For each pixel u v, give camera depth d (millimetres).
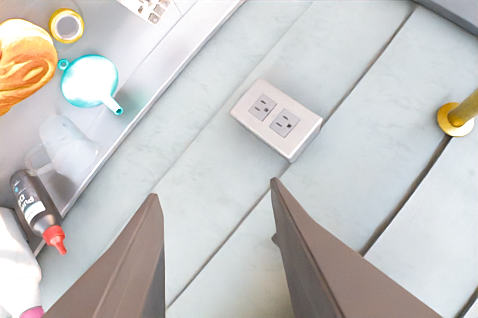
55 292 436
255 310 344
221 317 351
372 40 394
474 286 282
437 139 337
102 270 60
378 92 367
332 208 350
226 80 445
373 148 353
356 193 347
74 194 445
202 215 396
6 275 319
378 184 343
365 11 406
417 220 314
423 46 365
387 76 368
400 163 342
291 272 79
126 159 456
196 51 456
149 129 458
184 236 396
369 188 345
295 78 408
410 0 394
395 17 394
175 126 448
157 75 458
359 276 52
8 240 367
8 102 295
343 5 416
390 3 400
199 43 451
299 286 71
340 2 419
